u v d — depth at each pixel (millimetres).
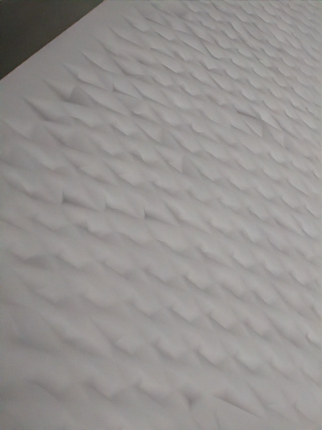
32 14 624
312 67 173
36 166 91
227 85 137
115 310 80
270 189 119
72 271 81
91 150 99
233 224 105
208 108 126
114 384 73
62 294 78
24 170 89
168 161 107
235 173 116
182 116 118
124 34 129
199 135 117
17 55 607
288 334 97
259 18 172
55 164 93
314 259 113
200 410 77
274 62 159
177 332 83
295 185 127
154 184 101
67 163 94
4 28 625
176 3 151
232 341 88
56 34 606
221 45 149
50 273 79
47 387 68
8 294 74
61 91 106
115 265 86
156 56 129
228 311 91
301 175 130
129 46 126
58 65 110
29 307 74
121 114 109
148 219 95
